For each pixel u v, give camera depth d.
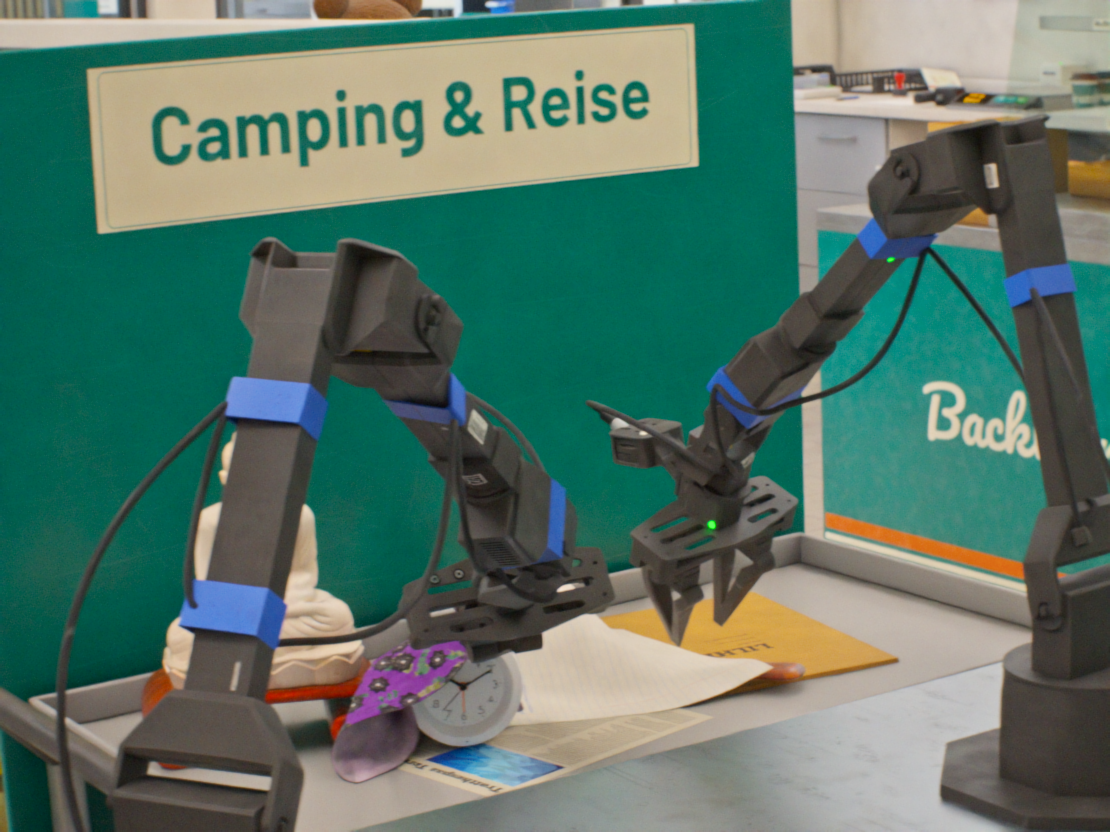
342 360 1.450
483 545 1.578
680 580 1.931
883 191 1.669
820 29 8.936
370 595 2.158
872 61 8.856
